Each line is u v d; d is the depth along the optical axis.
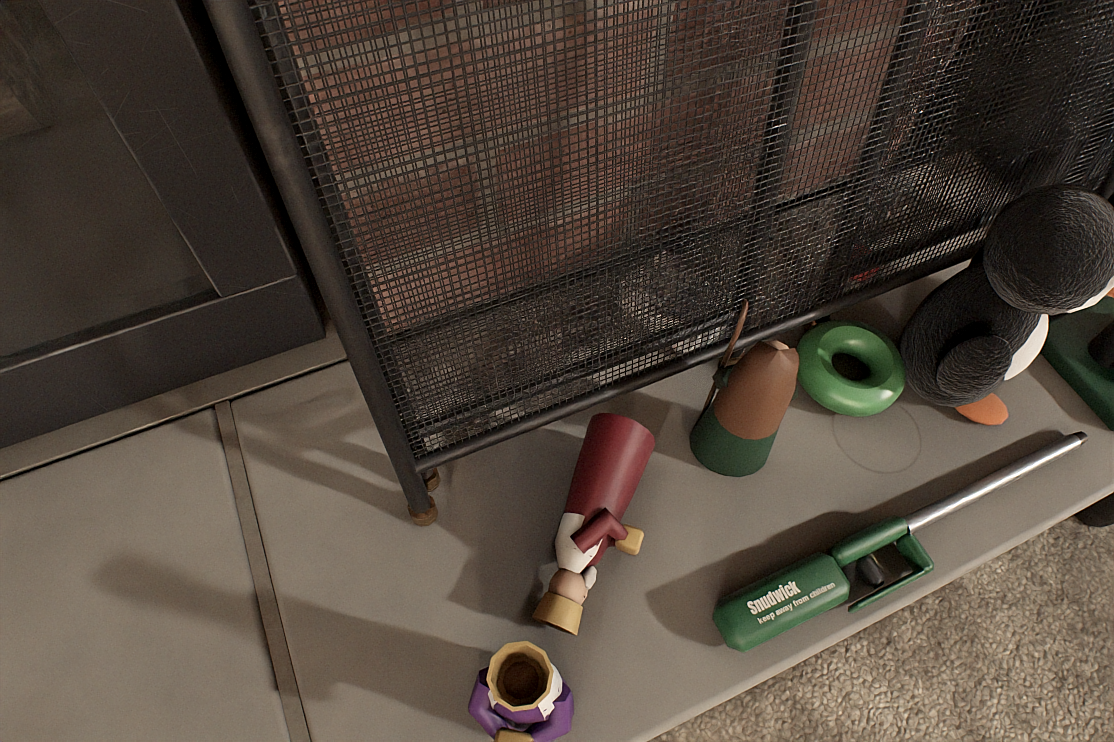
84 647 0.361
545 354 0.375
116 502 0.403
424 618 0.372
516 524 0.400
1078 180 0.472
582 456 0.382
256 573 0.385
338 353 0.460
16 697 0.347
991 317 0.380
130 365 0.405
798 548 0.394
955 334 0.396
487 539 0.395
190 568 0.384
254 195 0.349
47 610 0.370
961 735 0.698
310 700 0.350
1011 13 0.313
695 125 0.284
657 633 0.370
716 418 0.386
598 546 0.361
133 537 0.392
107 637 0.364
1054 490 0.414
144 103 0.289
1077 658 0.737
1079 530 0.813
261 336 0.432
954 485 0.415
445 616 0.373
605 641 0.367
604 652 0.364
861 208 0.370
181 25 0.271
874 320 0.479
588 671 0.359
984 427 0.436
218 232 0.357
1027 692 0.720
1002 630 0.753
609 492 0.367
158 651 0.361
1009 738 0.697
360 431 0.430
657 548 0.394
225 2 0.182
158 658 0.359
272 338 0.438
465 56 0.320
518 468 0.418
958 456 0.426
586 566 0.363
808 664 0.734
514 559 0.389
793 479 0.417
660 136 0.281
